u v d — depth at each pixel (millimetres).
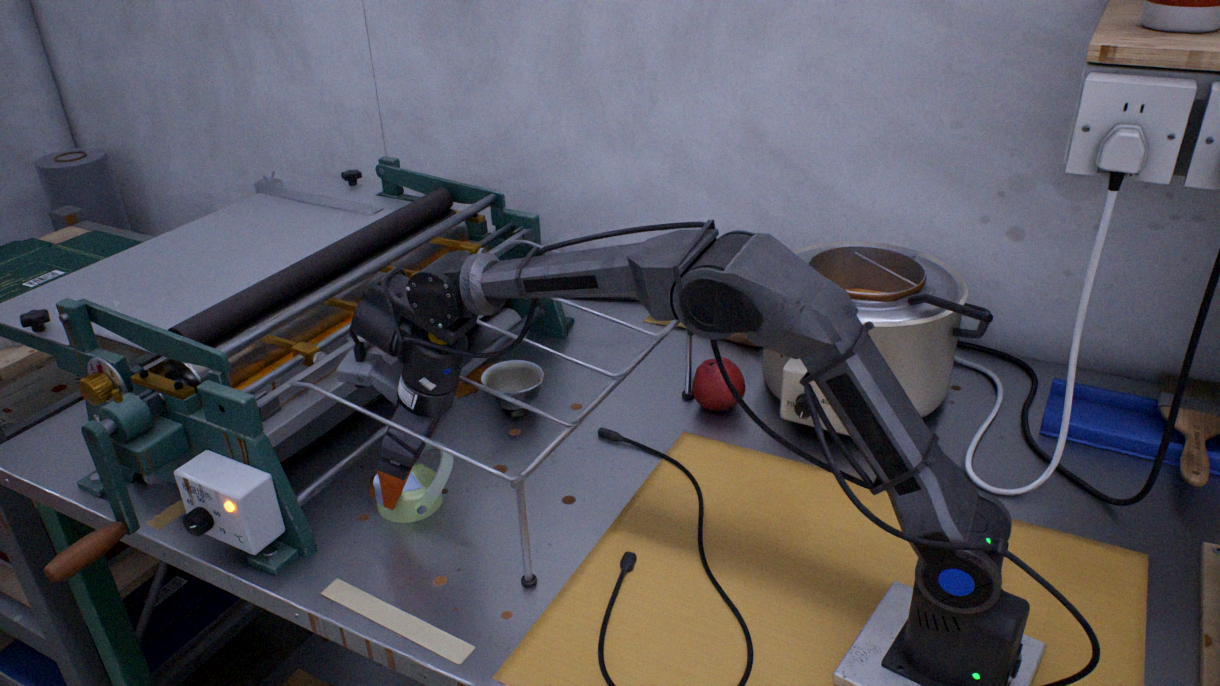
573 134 1462
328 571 948
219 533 940
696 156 1374
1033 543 943
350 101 1663
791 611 876
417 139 1626
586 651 843
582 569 936
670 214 1440
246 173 1892
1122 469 1041
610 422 1161
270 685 1629
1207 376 1162
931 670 775
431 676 841
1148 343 1179
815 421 698
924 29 1142
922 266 1127
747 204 1368
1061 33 1072
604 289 759
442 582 928
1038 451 1067
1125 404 1132
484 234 1342
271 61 1715
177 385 946
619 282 749
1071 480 1028
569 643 852
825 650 834
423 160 1641
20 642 1691
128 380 1000
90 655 1424
